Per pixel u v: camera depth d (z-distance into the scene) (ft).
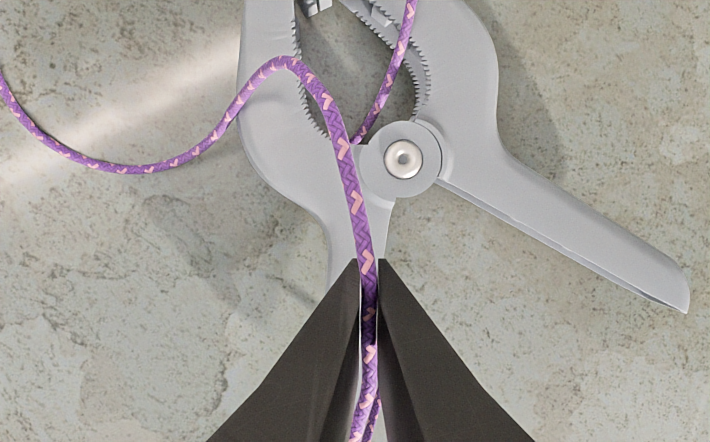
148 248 0.651
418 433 0.230
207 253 0.657
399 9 0.545
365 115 0.651
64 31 0.618
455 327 0.688
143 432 0.676
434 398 0.240
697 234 0.695
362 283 0.327
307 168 0.551
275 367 0.257
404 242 0.671
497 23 0.649
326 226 0.561
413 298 0.311
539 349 0.699
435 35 0.548
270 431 0.222
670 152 0.681
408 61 0.625
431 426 0.226
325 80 0.643
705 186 0.689
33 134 0.619
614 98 0.669
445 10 0.547
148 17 0.622
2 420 0.663
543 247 0.684
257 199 0.654
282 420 0.228
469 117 0.555
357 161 0.542
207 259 0.658
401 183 0.543
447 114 0.554
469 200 0.638
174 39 0.627
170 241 0.652
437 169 0.543
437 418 0.230
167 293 0.659
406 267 0.675
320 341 0.275
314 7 0.605
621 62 0.664
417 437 0.233
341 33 0.639
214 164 0.646
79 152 0.634
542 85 0.661
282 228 0.659
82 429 0.671
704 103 0.677
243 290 0.665
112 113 0.631
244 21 0.540
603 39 0.660
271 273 0.665
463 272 0.681
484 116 0.556
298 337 0.278
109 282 0.653
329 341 0.275
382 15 0.592
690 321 0.708
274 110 0.546
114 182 0.640
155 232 0.650
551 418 0.710
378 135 0.539
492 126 0.560
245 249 0.659
